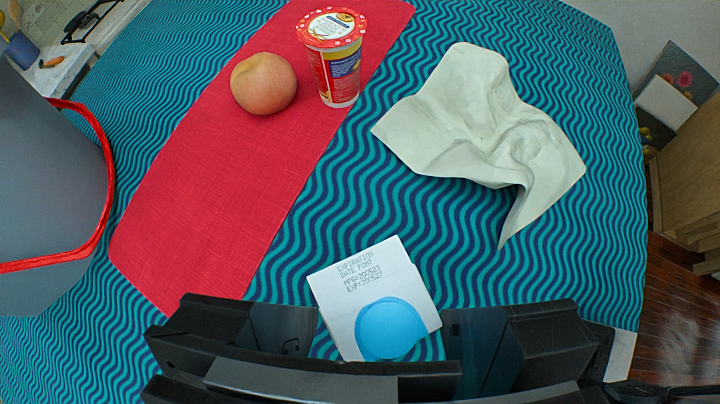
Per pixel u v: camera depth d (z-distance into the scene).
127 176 0.344
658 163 1.181
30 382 0.230
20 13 0.477
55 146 0.225
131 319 0.278
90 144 0.316
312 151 0.335
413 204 0.313
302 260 0.298
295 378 0.052
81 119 0.396
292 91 0.320
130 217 0.319
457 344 0.115
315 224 0.310
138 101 0.391
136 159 0.352
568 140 0.320
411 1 0.434
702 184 0.787
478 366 0.085
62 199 0.236
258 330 0.080
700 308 0.927
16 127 0.160
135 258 0.300
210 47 0.418
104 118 0.388
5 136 0.145
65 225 0.244
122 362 0.259
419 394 0.054
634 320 0.247
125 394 0.244
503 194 0.312
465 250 0.294
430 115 0.342
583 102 0.356
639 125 1.121
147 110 0.382
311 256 0.299
